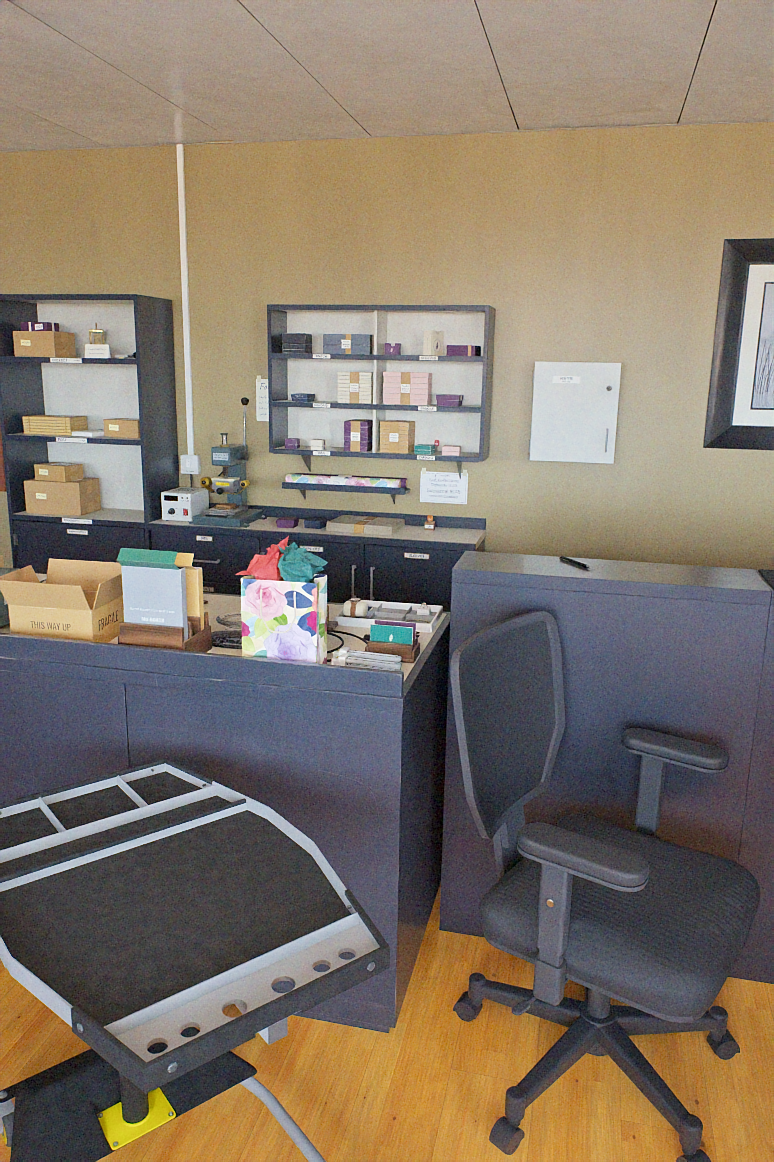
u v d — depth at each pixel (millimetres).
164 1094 1813
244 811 1718
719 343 3409
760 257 3288
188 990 1195
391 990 2020
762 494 3513
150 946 1316
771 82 2783
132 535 3834
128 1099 1722
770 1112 1914
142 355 3657
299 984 1238
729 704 2168
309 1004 1203
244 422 3795
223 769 1987
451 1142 1824
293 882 1485
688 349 3453
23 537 3963
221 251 3791
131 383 4001
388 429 3638
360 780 1913
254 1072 1876
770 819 2211
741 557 3587
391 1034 2116
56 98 3100
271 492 3992
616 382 3448
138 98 3086
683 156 3304
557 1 2203
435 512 3838
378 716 1868
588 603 2191
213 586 3801
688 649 2161
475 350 3484
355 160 3578
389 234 3614
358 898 1983
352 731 1890
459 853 2434
